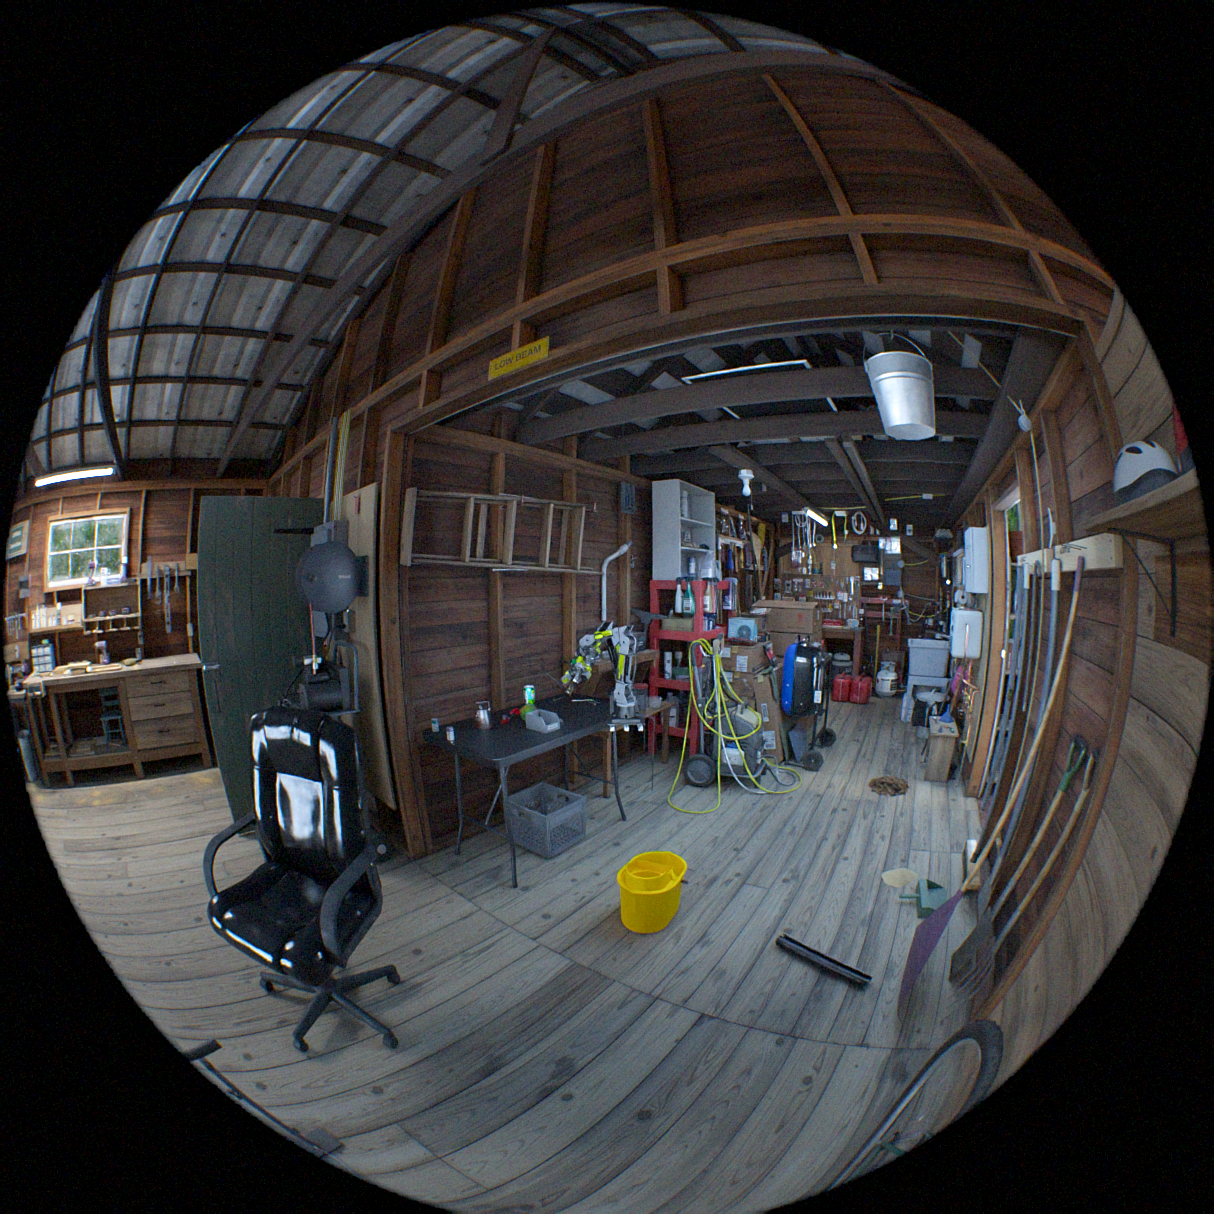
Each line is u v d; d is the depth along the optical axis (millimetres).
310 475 2993
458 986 1328
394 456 2077
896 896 1701
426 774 2420
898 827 2366
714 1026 1145
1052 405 974
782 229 913
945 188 596
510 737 2236
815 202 899
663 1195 353
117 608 2276
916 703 3954
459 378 1844
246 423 2132
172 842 1582
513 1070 930
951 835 2093
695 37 604
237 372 2406
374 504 2097
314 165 1120
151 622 2695
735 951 1571
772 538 6874
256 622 2201
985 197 501
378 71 538
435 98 1018
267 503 2199
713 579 3792
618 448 3114
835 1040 932
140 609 2428
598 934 1749
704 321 1134
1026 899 772
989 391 1283
